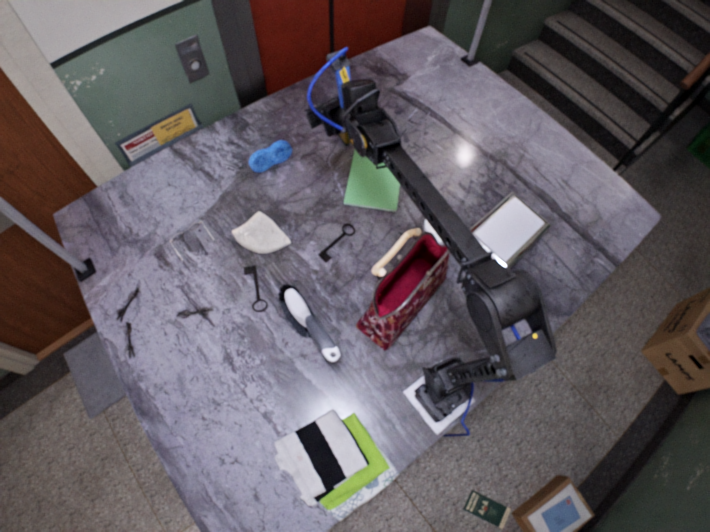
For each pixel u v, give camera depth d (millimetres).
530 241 1093
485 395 980
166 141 1330
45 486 1531
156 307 1053
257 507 848
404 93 1454
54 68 917
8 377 1680
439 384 801
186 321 1040
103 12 896
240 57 1286
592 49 2243
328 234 1172
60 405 1705
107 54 993
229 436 916
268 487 869
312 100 1421
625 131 2163
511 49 2434
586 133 2373
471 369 659
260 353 1010
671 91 2121
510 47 2406
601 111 2227
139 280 1086
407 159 653
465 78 1510
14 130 984
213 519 829
